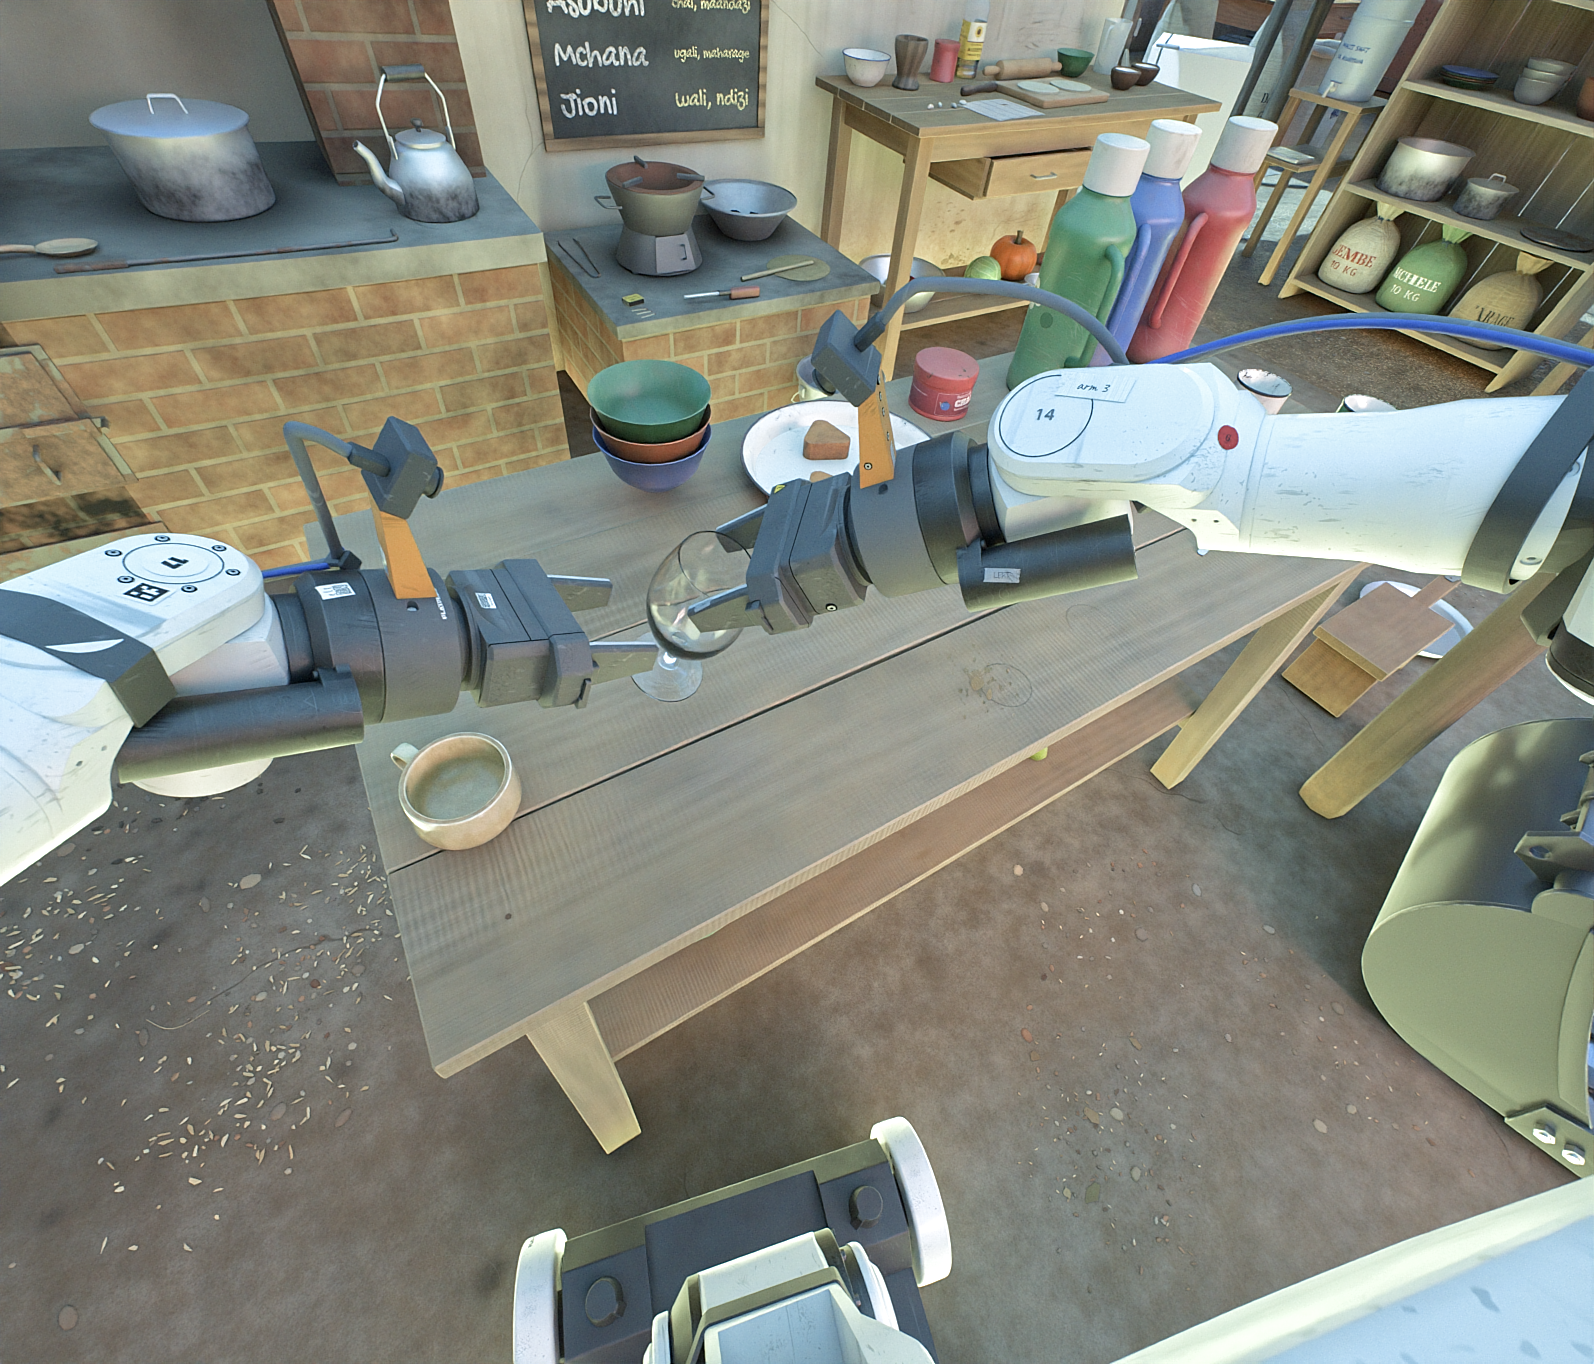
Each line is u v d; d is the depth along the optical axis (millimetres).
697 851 639
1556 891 1086
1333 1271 137
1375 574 2344
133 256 1434
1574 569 293
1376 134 3351
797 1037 1298
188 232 1527
